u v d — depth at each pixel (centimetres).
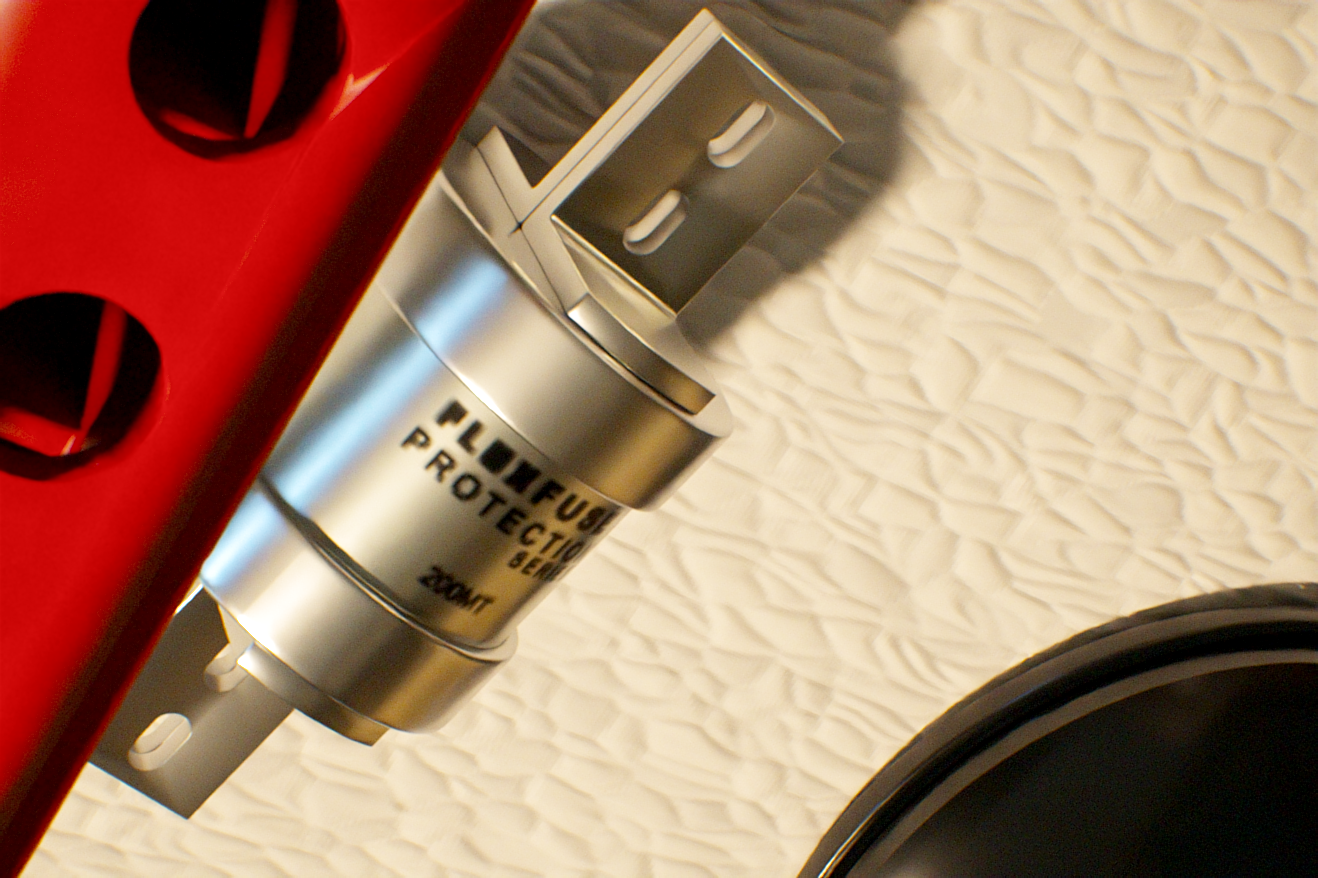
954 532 24.6
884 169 22.6
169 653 20.9
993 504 24.6
